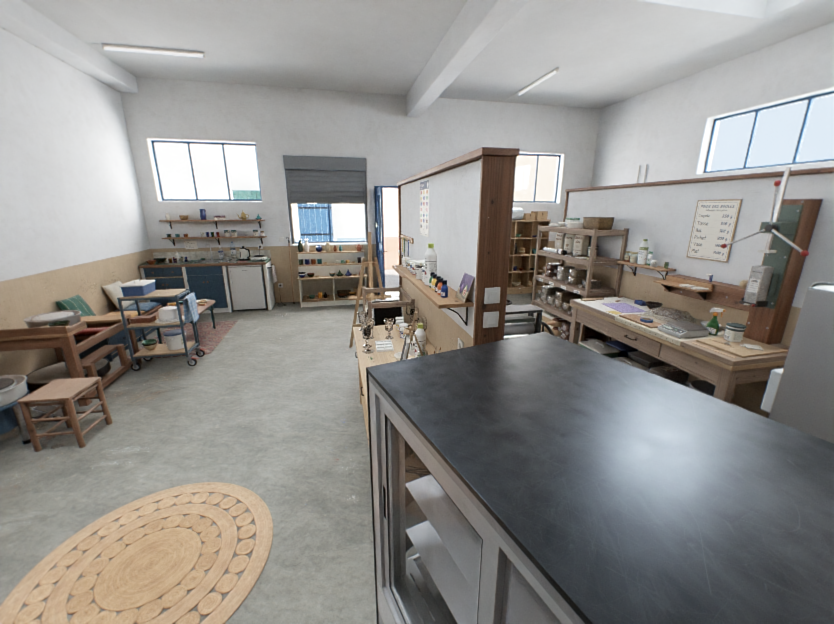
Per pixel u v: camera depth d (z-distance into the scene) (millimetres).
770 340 2743
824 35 4202
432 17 4032
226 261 6471
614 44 4690
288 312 6601
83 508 2278
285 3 3760
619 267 4261
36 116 4153
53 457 2745
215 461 2702
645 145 6665
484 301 1872
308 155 6712
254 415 3305
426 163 7215
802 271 2624
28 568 1897
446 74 4731
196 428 3109
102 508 2278
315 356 4630
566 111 7559
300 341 5155
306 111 6517
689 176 5884
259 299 6634
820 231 2513
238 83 6154
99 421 3052
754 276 2661
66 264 4475
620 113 7188
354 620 1658
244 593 1766
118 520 2190
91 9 3875
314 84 6201
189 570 1878
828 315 1133
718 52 4927
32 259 3978
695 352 2717
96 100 5258
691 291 3298
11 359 3651
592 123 7752
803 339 1198
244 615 1678
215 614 1675
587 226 4308
